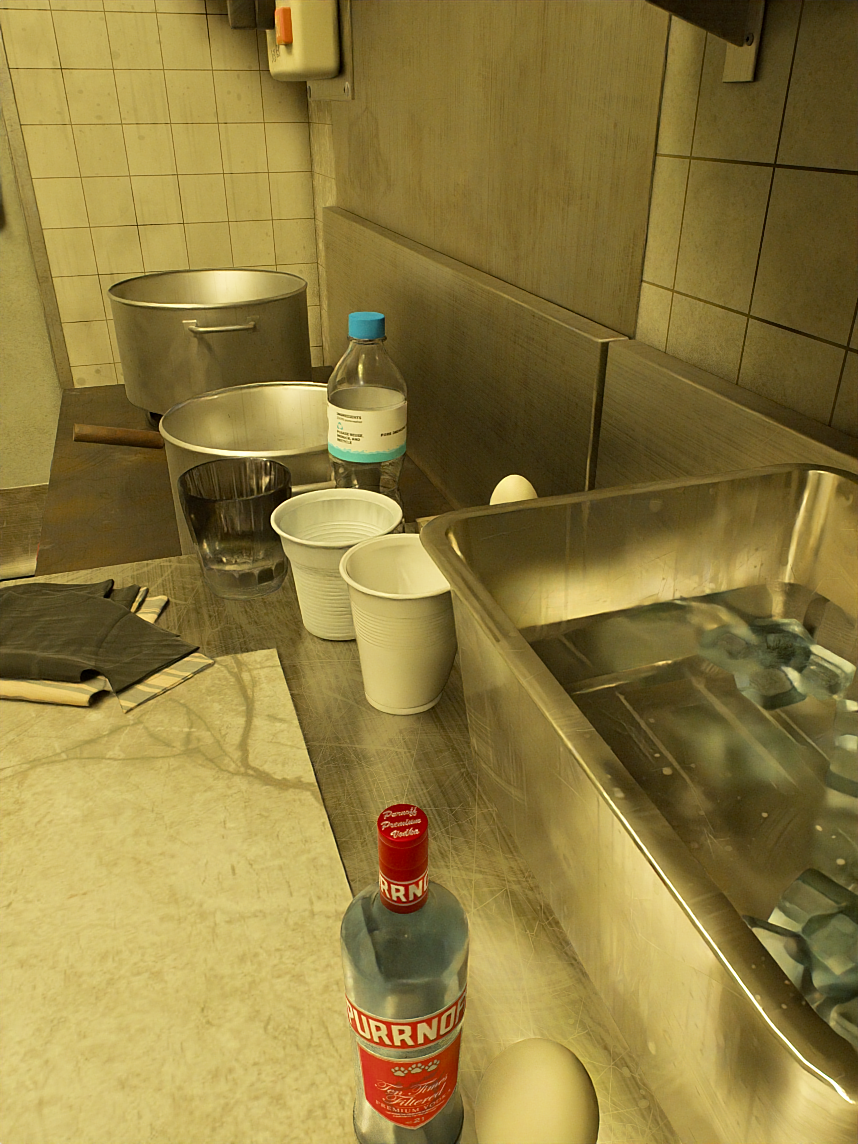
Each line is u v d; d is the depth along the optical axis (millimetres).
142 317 1393
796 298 578
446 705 545
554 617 480
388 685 523
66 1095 327
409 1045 259
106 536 1162
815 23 528
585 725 293
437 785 481
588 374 797
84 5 1694
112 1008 359
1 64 1692
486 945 389
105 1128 317
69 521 1204
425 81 1174
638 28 696
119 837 442
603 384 791
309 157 1947
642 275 750
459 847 441
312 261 2052
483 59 986
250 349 1426
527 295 947
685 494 477
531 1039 299
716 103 625
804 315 574
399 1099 274
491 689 404
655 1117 323
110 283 1935
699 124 646
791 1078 218
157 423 1539
